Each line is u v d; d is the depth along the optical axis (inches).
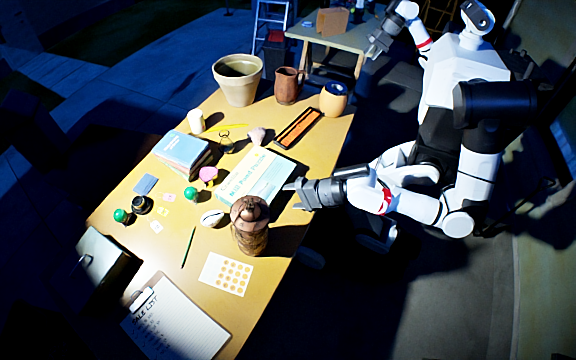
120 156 56.21
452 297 41.90
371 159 71.96
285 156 37.70
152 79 113.82
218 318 23.24
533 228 34.75
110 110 99.54
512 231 41.61
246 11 180.58
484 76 13.74
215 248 28.75
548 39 37.61
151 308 23.87
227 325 22.71
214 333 22.04
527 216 38.09
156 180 35.95
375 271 44.13
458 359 32.35
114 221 31.76
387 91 96.24
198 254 28.33
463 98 12.65
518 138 50.13
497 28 120.75
